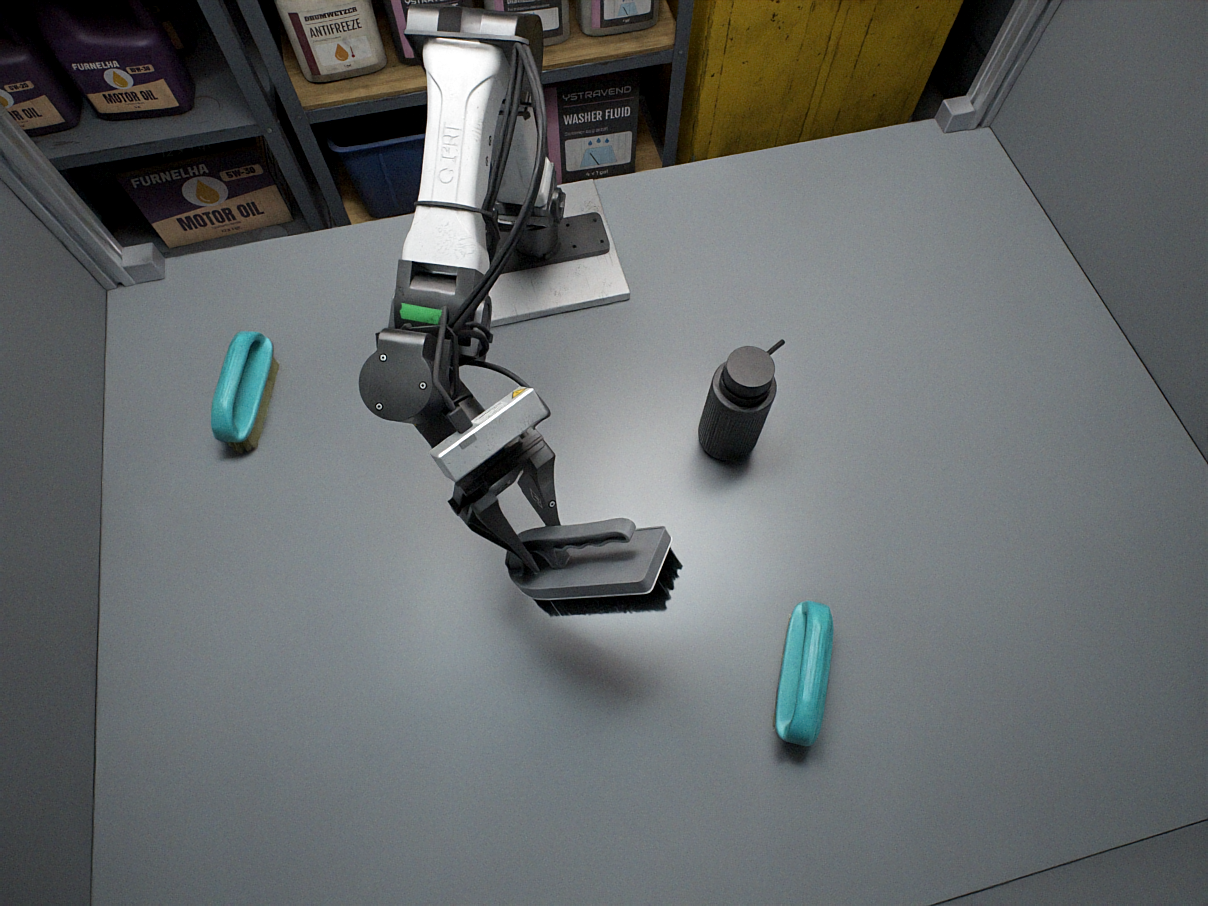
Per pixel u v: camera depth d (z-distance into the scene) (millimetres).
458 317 586
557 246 1038
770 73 1870
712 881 747
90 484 895
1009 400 982
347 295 1041
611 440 951
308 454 938
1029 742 805
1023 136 1127
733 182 1136
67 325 923
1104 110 980
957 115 1154
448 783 782
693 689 824
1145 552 897
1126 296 1011
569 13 1754
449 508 910
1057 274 1070
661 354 1006
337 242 1080
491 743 799
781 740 803
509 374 682
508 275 1039
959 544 898
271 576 872
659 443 950
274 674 826
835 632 852
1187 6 845
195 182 1833
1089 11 969
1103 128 988
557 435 953
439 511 908
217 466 930
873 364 1003
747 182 1137
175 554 882
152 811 768
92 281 1007
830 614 820
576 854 756
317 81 1638
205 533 893
